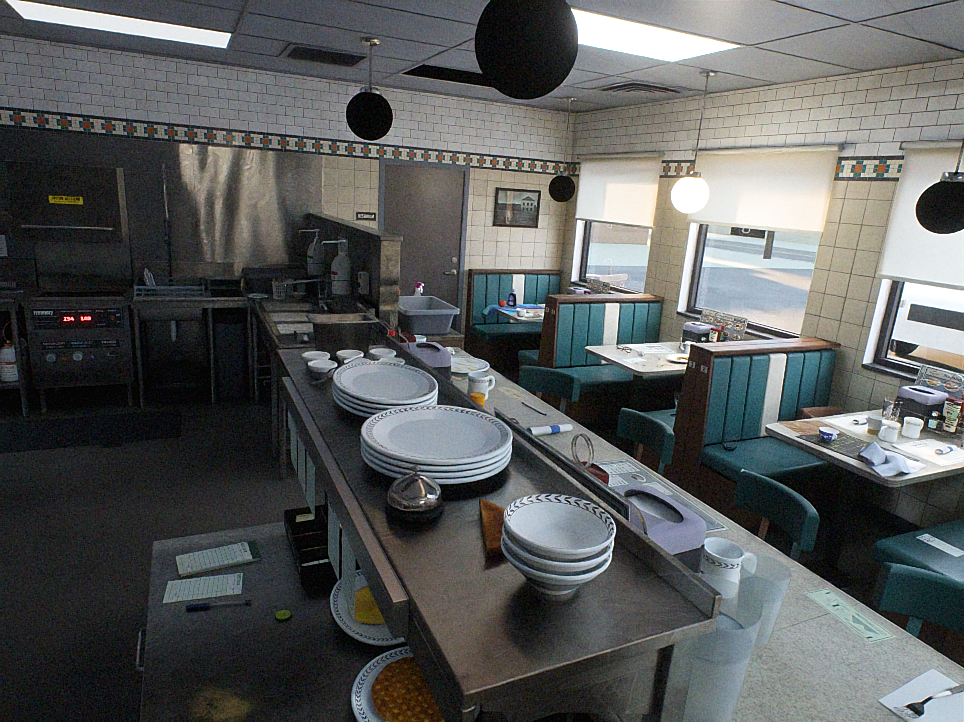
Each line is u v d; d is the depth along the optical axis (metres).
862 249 3.977
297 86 5.546
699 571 1.177
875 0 2.624
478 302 6.735
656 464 4.146
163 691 1.211
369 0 3.133
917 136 3.646
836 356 4.175
